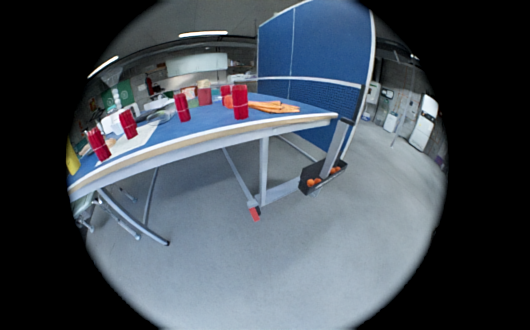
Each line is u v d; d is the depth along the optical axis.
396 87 2.180
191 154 0.294
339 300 0.349
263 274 0.549
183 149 0.276
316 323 0.265
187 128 0.309
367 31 0.275
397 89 2.147
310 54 0.715
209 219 0.843
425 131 1.471
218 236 0.740
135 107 0.576
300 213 0.881
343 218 0.804
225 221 0.836
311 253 0.630
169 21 1.142
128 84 2.482
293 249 0.665
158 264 0.511
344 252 0.593
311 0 0.382
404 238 0.496
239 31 2.552
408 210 0.689
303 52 0.759
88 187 0.149
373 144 1.905
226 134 0.294
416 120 1.898
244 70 4.429
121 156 0.203
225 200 0.993
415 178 1.036
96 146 0.157
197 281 0.485
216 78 4.153
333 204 0.922
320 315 0.303
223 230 0.778
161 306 0.284
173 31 1.650
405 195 0.850
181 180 1.176
